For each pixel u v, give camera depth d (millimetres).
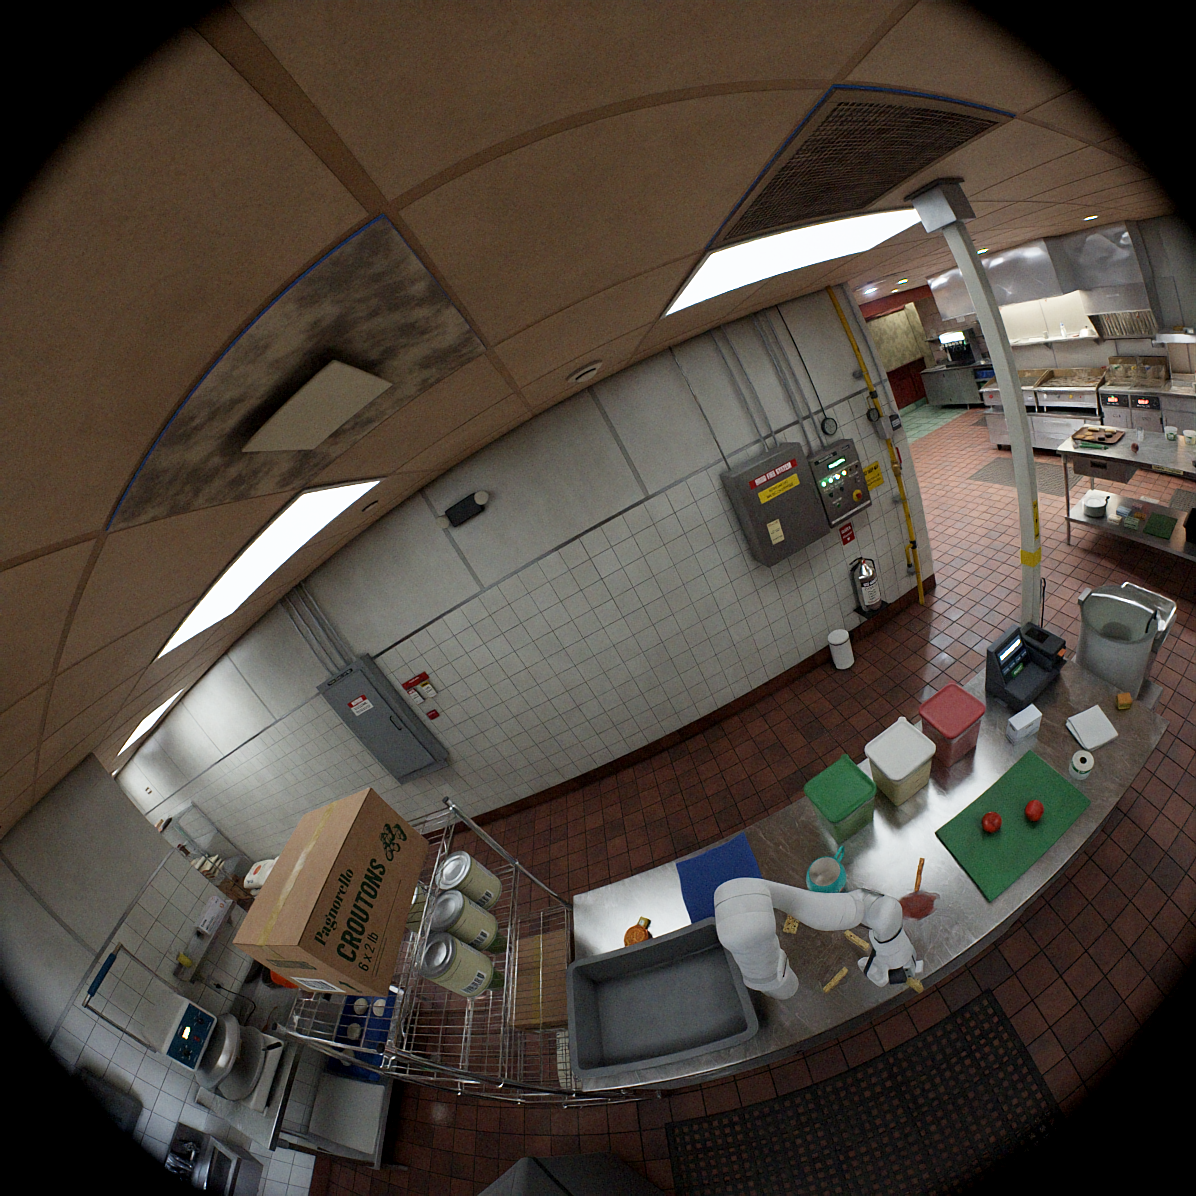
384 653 2724
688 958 953
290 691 2788
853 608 2850
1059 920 639
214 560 834
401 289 416
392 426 962
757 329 2109
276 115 93
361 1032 1426
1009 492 3050
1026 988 536
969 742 953
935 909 670
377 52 86
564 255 557
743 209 577
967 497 3501
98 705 793
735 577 2699
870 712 2321
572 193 379
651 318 1289
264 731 2915
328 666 2732
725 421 2348
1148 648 579
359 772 3091
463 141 216
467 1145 828
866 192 568
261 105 78
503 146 246
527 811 3265
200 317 218
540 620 2713
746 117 277
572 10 97
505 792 3216
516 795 3234
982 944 680
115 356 162
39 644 297
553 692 2904
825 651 2951
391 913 754
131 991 568
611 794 2999
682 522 2552
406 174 226
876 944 488
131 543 417
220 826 3403
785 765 2394
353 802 923
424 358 702
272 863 3345
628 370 2218
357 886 721
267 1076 664
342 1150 617
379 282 374
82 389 150
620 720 3023
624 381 2240
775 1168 462
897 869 844
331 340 456
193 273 168
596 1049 748
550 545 2549
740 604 2769
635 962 971
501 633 2726
